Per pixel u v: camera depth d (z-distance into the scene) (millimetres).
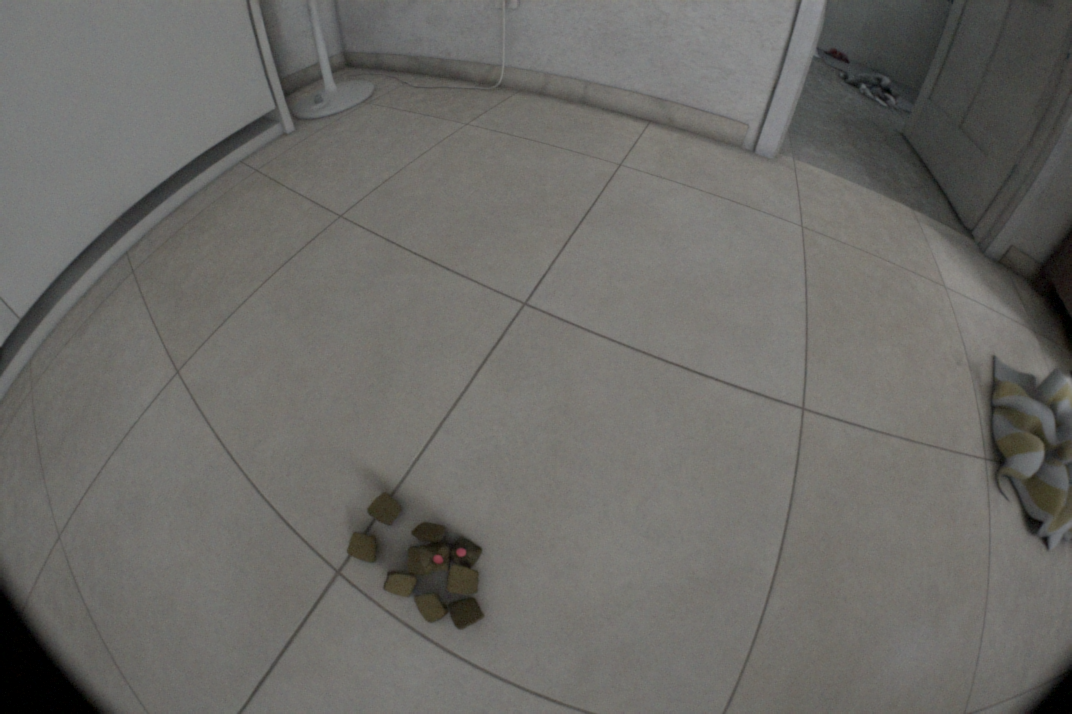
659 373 481
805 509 329
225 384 394
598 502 355
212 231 628
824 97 1518
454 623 229
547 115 1040
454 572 272
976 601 145
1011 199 601
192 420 338
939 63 1012
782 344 514
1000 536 200
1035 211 542
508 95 1145
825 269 639
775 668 187
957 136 885
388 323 514
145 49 444
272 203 707
